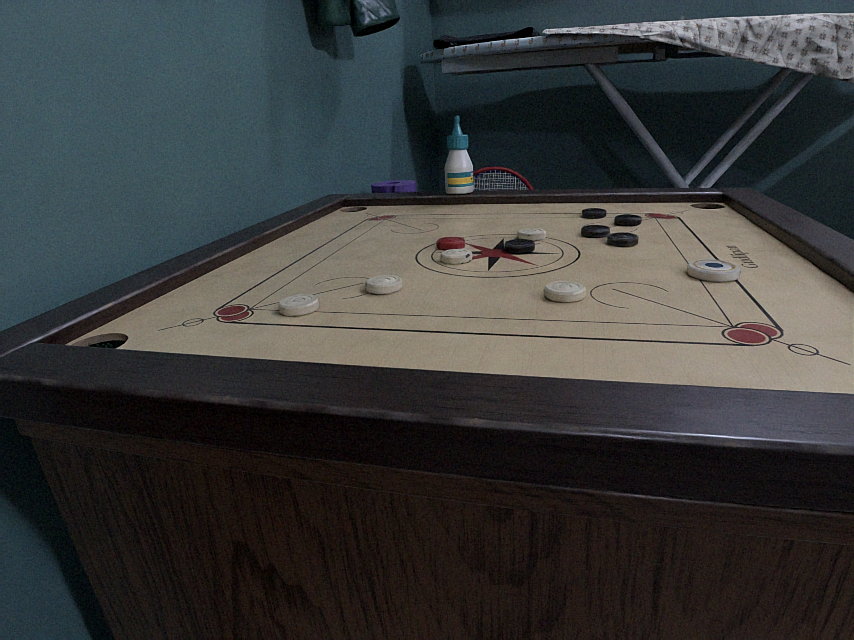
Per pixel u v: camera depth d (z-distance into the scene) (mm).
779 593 261
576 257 507
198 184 616
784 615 265
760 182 1477
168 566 389
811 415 216
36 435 368
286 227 686
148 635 437
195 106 603
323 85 910
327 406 250
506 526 290
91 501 386
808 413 217
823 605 257
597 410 232
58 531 451
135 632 441
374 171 1163
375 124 1156
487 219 698
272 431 261
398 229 672
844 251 430
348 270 512
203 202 626
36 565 430
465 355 323
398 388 261
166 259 572
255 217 733
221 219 661
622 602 289
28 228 417
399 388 261
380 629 351
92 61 466
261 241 631
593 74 1186
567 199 773
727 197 703
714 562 264
